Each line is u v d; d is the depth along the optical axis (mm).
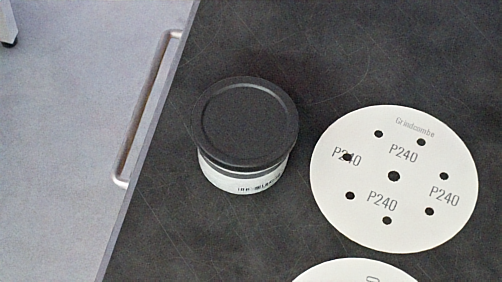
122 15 2165
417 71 961
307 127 926
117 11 2170
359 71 958
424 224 881
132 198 885
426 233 876
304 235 873
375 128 927
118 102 2058
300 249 866
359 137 921
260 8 991
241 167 832
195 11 995
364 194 893
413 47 974
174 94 939
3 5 1990
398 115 934
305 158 910
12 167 1977
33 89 2066
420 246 870
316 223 879
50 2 2176
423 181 901
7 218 1923
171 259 858
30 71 2087
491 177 907
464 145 921
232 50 965
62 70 2091
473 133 929
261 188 885
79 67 2096
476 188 900
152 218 876
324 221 880
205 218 878
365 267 859
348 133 923
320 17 988
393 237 873
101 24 2152
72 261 1884
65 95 2062
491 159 916
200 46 966
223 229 873
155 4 2182
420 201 891
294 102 939
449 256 868
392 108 938
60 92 2065
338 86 949
